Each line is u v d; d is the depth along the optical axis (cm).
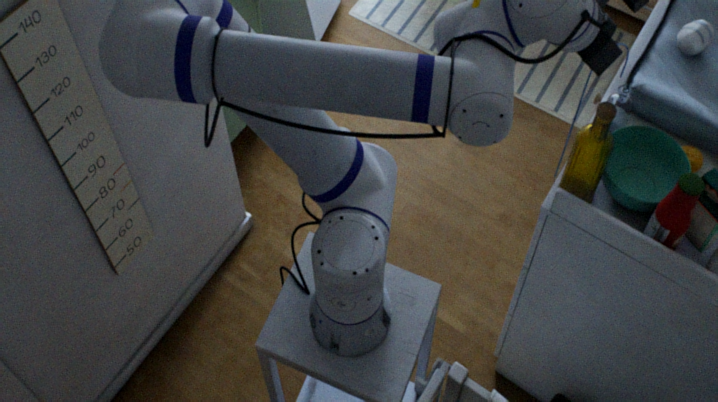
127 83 112.3
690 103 180.4
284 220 279.6
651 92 182.6
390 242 273.7
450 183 287.8
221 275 267.2
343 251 144.6
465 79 107.1
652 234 162.4
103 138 183.2
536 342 216.9
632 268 167.8
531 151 295.7
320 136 143.9
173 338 254.1
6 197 165.1
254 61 109.8
